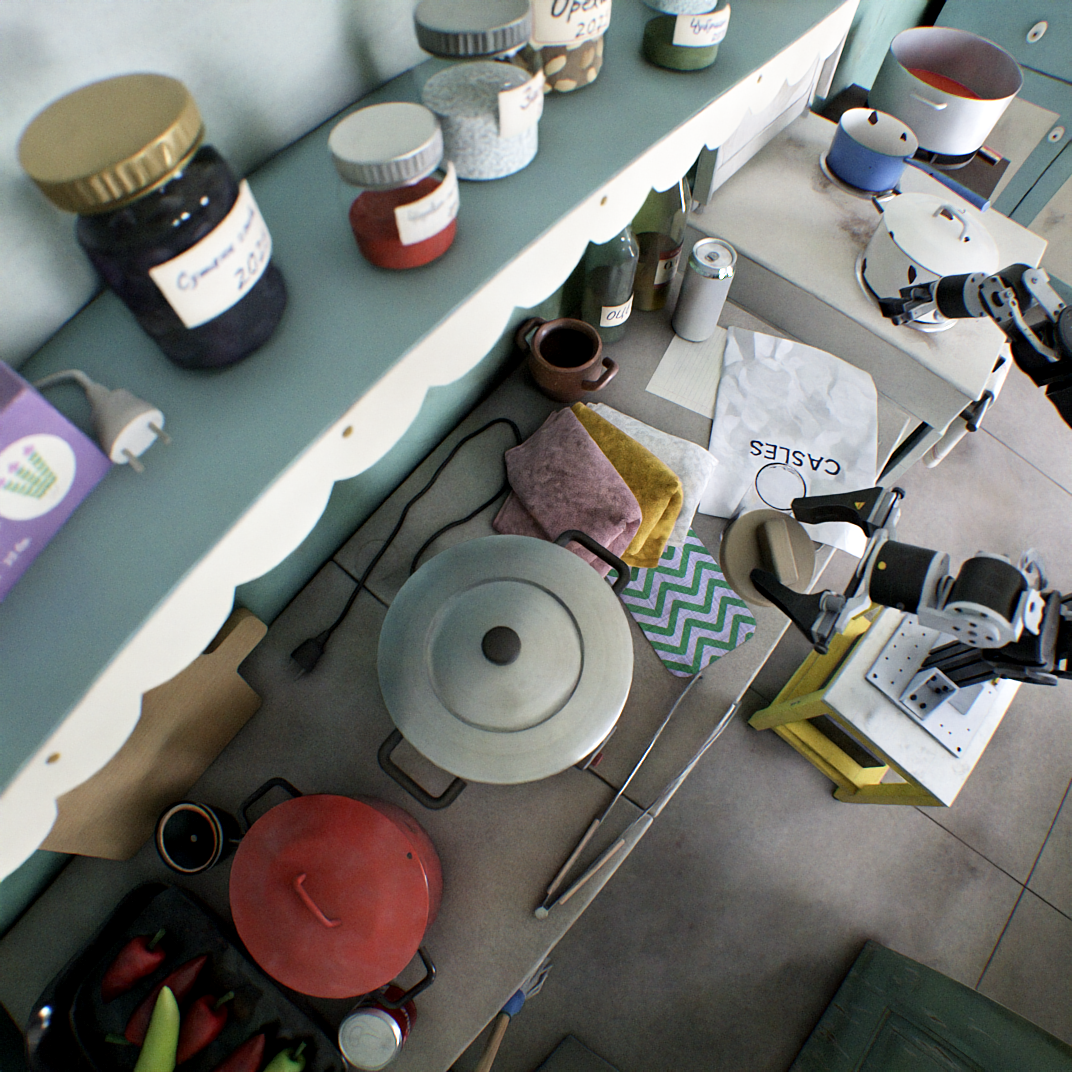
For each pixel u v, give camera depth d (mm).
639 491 768
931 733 1013
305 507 320
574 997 1262
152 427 286
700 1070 1192
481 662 506
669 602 780
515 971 625
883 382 968
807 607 511
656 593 784
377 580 793
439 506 829
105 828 604
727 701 736
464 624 521
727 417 876
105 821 601
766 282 975
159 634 274
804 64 489
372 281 332
